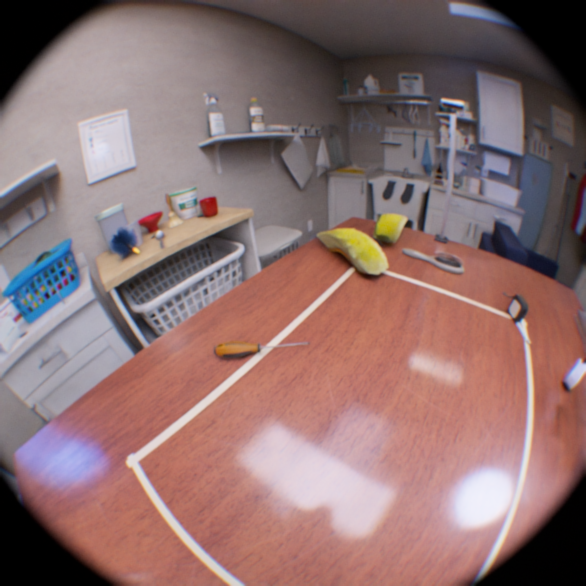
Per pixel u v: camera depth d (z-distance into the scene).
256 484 0.220
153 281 1.105
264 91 1.180
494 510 0.097
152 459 0.235
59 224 0.581
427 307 0.478
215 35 0.677
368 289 0.561
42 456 0.146
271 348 0.431
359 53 1.413
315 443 0.269
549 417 0.161
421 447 0.232
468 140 1.322
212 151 1.116
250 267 1.144
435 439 0.235
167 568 0.080
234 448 0.267
